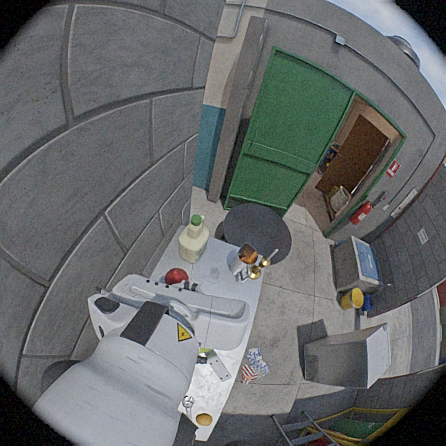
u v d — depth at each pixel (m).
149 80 0.230
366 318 1.380
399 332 1.044
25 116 0.052
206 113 1.613
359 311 1.425
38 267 0.124
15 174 0.068
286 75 0.934
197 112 0.526
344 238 2.209
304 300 1.568
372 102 0.818
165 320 0.112
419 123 0.545
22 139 0.063
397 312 1.374
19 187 0.080
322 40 0.616
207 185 2.405
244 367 1.001
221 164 1.843
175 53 0.235
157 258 0.716
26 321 0.070
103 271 0.322
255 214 1.781
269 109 1.215
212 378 0.420
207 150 1.976
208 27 0.245
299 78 0.926
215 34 0.297
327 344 0.885
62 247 0.181
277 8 0.488
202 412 0.282
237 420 0.548
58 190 0.152
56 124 0.106
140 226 0.465
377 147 2.039
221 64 1.144
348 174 2.780
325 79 0.856
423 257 0.786
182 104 0.404
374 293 1.497
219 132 1.749
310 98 1.043
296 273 1.808
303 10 0.411
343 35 0.454
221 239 1.949
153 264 0.685
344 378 0.494
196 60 0.324
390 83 0.530
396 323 1.207
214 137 1.815
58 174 0.144
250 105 1.412
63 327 0.165
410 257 1.035
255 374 0.944
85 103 0.135
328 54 0.708
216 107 1.530
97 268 0.295
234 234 1.543
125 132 0.255
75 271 0.220
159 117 0.337
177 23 0.162
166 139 0.421
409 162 0.929
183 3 0.115
